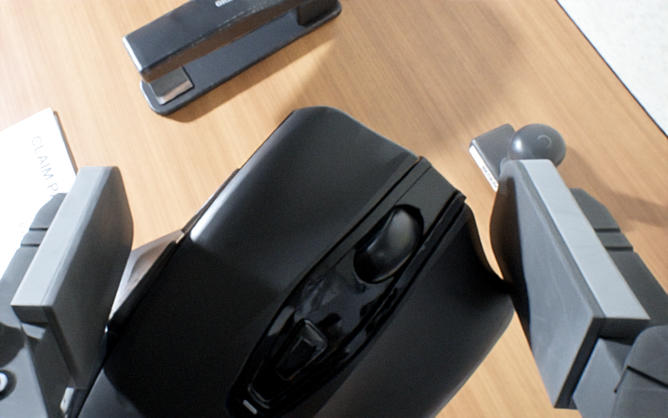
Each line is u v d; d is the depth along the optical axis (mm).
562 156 302
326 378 97
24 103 443
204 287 99
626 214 341
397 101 391
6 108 445
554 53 383
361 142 103
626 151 354
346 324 99
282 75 413
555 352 85
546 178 96
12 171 422
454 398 324
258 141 399
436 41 401
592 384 77
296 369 96
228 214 101
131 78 434
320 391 97
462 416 321
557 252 84
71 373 94
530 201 93
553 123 367
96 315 101
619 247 88
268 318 97
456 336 101
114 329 106
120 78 436
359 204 100
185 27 366
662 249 332
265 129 401
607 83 370
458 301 102
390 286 99
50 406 86
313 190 101
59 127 431
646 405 63
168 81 417
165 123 416
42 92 444
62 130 429
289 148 102
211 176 396
